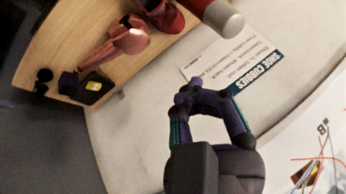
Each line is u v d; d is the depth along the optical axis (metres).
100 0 0.322
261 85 0.410
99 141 0.629
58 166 0.416
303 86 0.350
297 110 0.327
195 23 0.541
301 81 0.356
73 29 0.343
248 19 0.482
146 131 0.537
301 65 0.365
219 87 0.461
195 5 0.287
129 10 0.386
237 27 0.260
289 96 0.364
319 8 0.361
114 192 0.522
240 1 0.517
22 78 0.345
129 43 0.354
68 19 0.314
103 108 0.672
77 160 0.504
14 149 0.305
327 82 0.299
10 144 0.300
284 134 0.336
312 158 0.280
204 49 0.528
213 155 0.055
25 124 0.388
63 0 0.270
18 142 0.330
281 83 0.384
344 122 0.256
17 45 0.496
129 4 0.371
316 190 0.246
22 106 0.410
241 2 0.513
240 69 0.446
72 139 0.547
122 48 0.368
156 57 0.614
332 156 0.252
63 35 0.338
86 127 0.660
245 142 0.067
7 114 0.337
